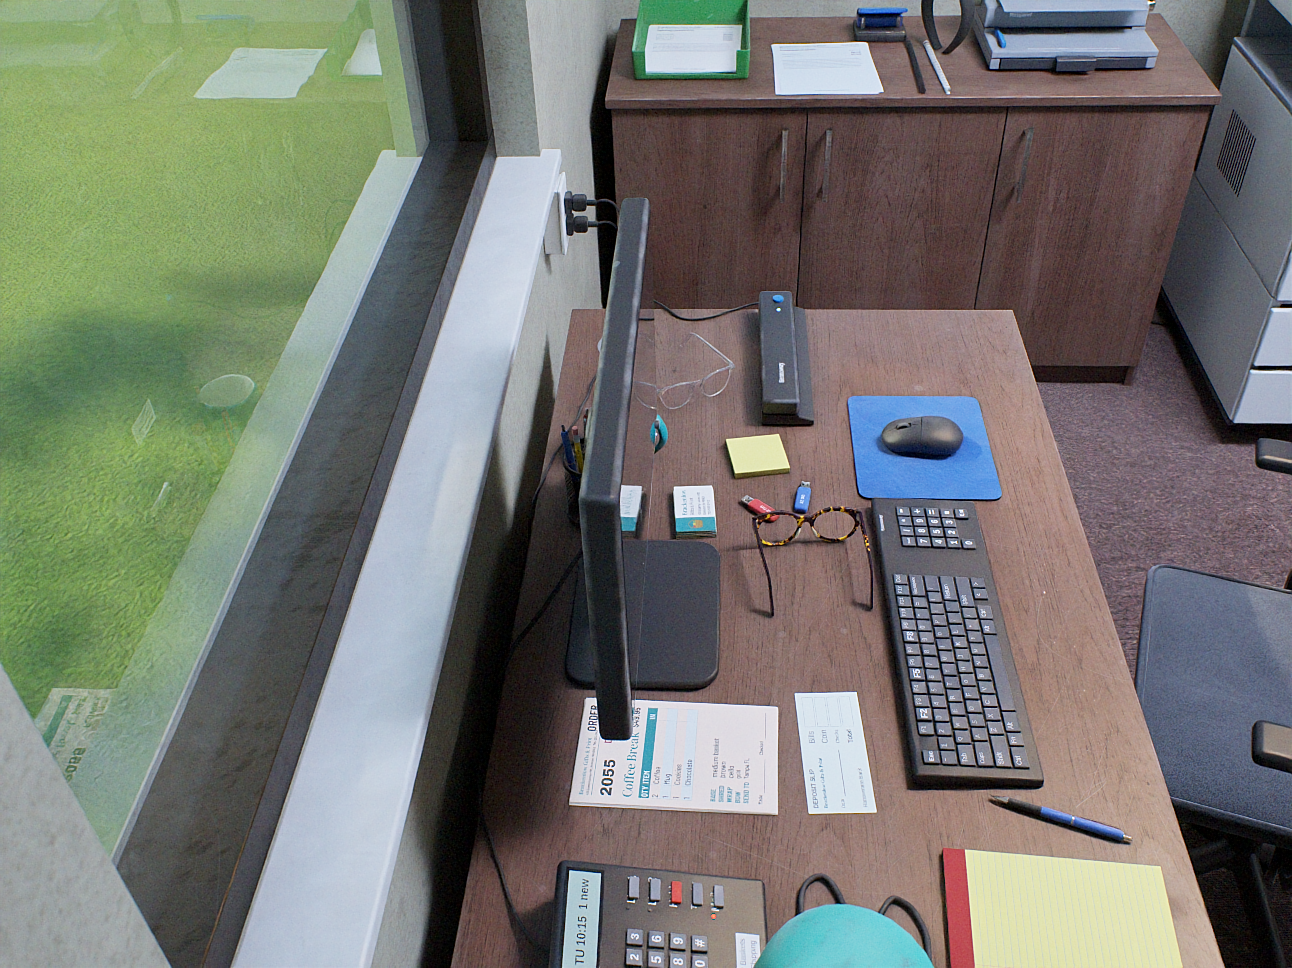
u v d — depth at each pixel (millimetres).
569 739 1347
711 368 1879
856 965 761
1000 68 2636
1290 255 2512
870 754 1321
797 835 1247
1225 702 1695
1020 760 1290
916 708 1339
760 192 2726
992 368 1859
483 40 1839
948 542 1544
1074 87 2571
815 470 1687
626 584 1111
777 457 1695
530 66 1862
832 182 2702
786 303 1931
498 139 1941
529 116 1914
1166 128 2584
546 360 2050
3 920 505
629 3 2975
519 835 1256
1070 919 1160
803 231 2783
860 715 1361
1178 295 3121
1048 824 1248
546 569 1552
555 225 1977
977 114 2585
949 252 2800
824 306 2910
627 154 2682
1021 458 1694
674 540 1571
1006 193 2698
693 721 1358
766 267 2849
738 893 1166
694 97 2585
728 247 2820
